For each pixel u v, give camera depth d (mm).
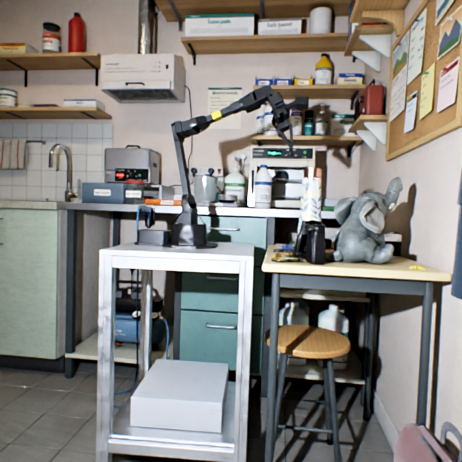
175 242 1343
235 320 1786
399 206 1484
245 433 1157
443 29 1106
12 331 1929
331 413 1233
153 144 2422
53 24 2326
